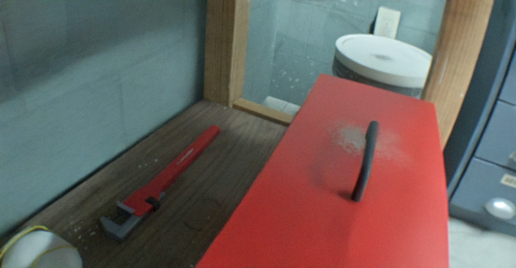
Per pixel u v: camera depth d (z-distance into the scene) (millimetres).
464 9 482
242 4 761
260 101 1353
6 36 422
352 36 998
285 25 1266
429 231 275
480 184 693
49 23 478
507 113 610
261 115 824
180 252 466
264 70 1296
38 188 534
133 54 660
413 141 410
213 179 612
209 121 783
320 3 1160
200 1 805
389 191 329
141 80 702
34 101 490
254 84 1246
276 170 362
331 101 503
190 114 807
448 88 542
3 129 452
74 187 610
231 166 646
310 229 288
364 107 489
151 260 450
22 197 507
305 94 1322
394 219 293
